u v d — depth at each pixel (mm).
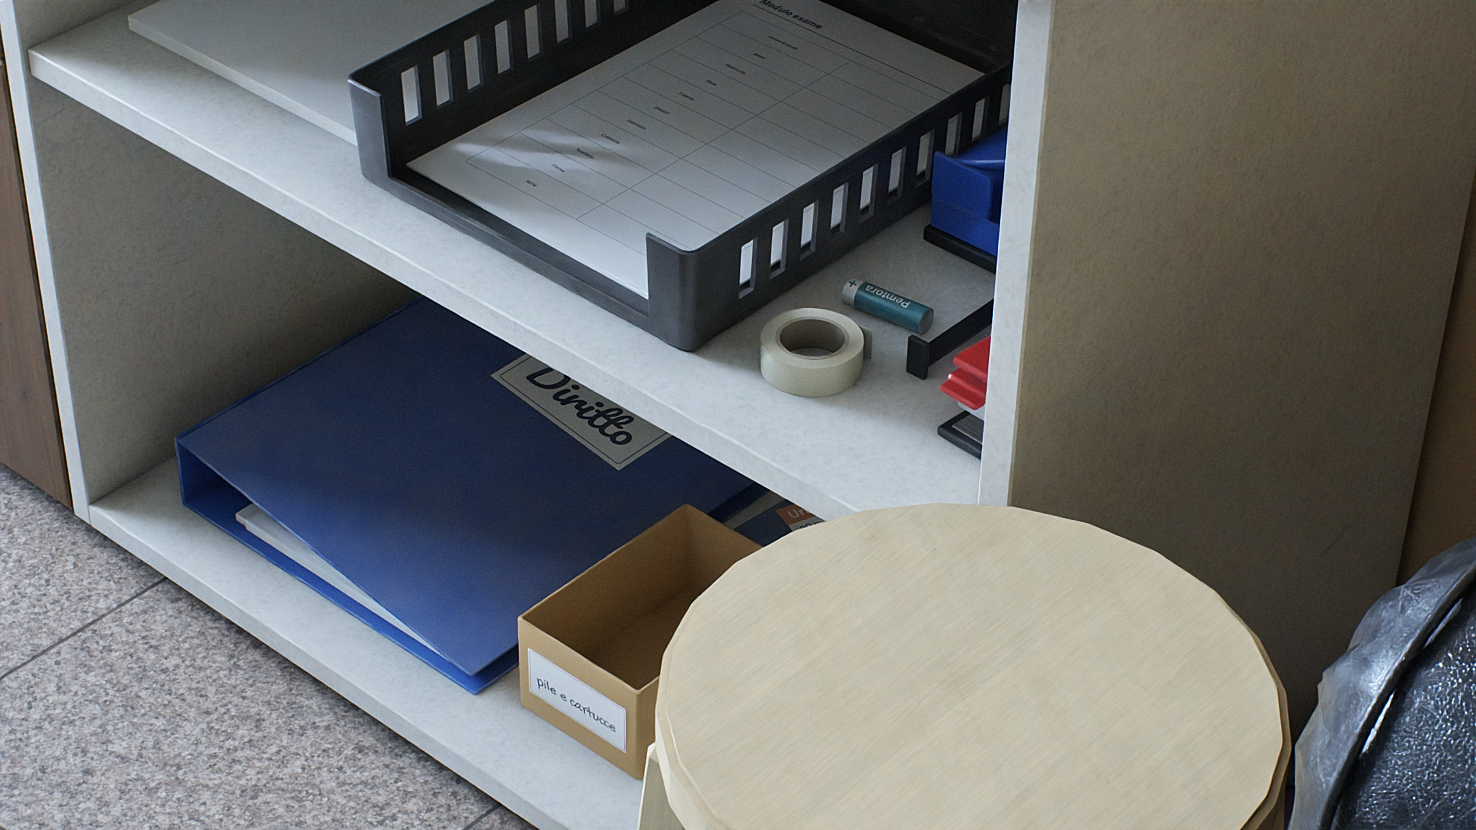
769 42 1769
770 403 1497
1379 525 1715
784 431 1479
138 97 1722
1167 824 1152
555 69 1744
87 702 1872
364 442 1954
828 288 1579
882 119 1701
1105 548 1284
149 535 1944
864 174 1655
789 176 1652
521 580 1882
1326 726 984
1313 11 1374
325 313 2069
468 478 1942
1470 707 939
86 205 1854
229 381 2023
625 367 1520
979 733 1191
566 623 1818
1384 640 978
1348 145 1465
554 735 1799
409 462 1946
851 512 1434
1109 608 1253
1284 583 1641
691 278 1498
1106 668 1223
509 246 1588
